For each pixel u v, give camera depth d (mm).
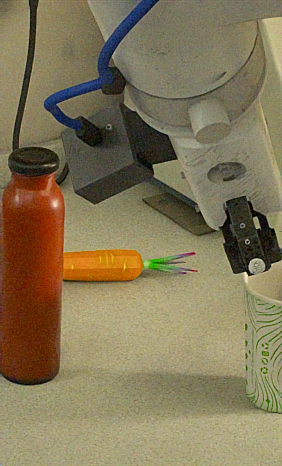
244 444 1022
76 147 729
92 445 1010
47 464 985
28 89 1426
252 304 1029
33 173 1000
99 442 1014
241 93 644
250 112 665
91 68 1467
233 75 626
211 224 731
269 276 1077
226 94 635
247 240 709
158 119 656
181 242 1340
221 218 723
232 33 599
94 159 720
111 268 1237
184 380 1102
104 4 566
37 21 1399
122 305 1214
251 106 662
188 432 1033
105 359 1126
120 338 1159
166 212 1395
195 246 1334
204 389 1091
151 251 1318
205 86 620
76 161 726
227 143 660
